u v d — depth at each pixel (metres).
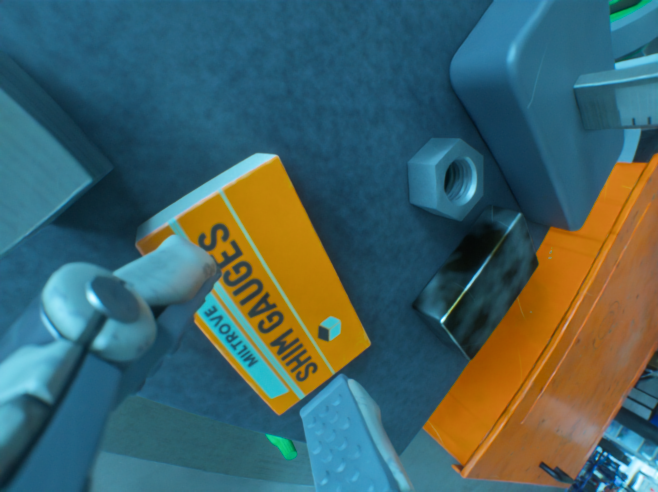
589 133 0.146
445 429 0.422
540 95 0.118
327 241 0.130
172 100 0.090
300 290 0.107
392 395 0.180
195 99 0.093
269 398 0.114
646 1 0.241
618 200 0.406
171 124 0.092
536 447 0.487
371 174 0.131
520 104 0.118
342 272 0.138
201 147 0.098
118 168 0.088
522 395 0.375
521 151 0.141
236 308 0.098
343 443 0.062
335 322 0.118
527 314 0.426
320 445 0.067
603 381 0.593
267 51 0.098
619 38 0.251
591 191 0.164
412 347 0.175
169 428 0.212
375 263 0.145
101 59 0.078
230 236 0.091
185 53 0.087
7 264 0.080
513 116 0.126
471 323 0.158
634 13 0.243
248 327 0.102
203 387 0.122
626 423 3.991
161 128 0.091
